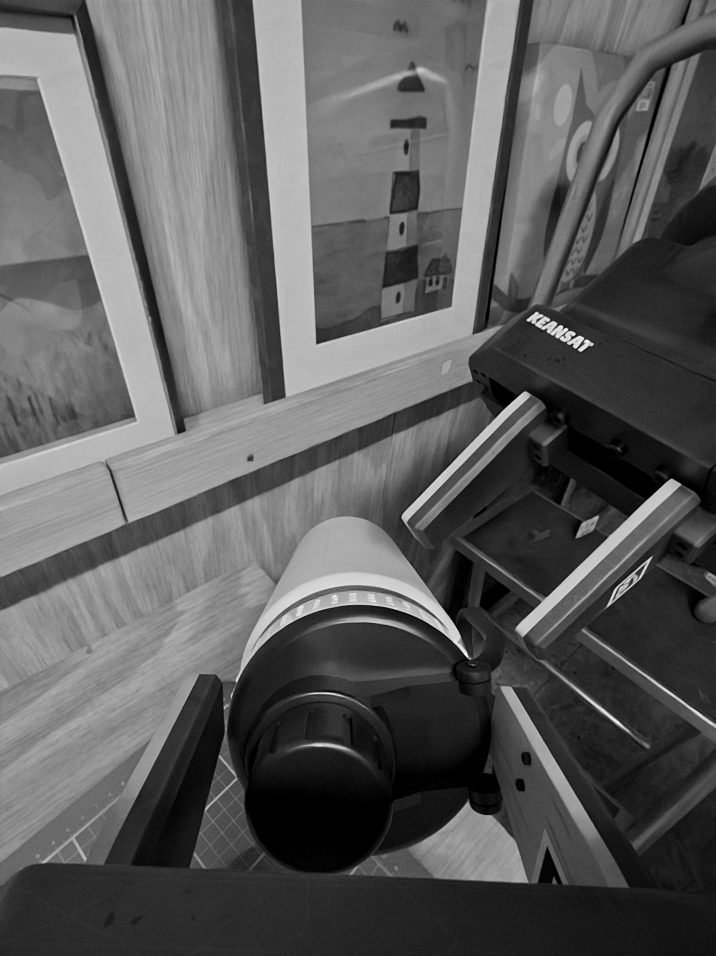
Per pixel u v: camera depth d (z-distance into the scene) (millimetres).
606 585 134
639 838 628
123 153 339
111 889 61
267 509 643
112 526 397
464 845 340
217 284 434
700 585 1620
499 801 122
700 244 154
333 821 104
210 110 359
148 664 431
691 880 1004
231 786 357
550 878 93
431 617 140
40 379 350
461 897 62
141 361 389
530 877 103
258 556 684
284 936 57
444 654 127
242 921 58
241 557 661
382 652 127
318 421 489
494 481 176
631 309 154
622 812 671
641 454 142
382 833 104
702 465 124
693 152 809
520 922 59
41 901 60
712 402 129
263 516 645
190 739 103
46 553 371
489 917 60
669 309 149
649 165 732
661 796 1121
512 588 683
